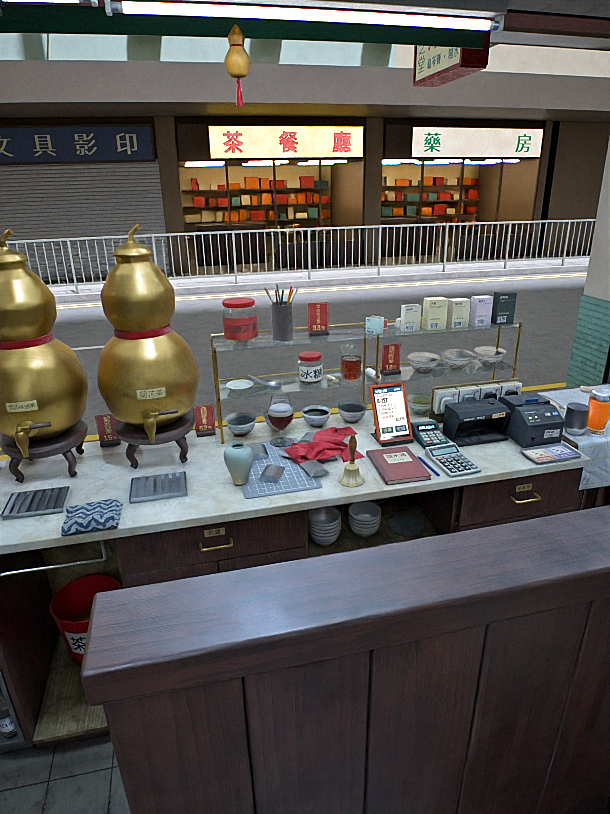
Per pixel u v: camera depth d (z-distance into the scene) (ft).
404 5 5.231
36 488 5.436
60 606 6.624
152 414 5.091
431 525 6.306
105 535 4.757
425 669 1.246
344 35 6.505
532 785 1.560
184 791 1.211
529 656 1.322
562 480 5.914
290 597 1.178
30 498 5.160
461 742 1.391
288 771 1.270
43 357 5.076
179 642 1.065
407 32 6.654
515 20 6.210
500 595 1.184
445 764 1.411
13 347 4.998
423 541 1.355
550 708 1.430
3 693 5.363
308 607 1.149
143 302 5.059
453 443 5.987
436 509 6.171
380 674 1.216
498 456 5.889
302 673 1.156
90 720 5.843
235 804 1.271
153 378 5.213
